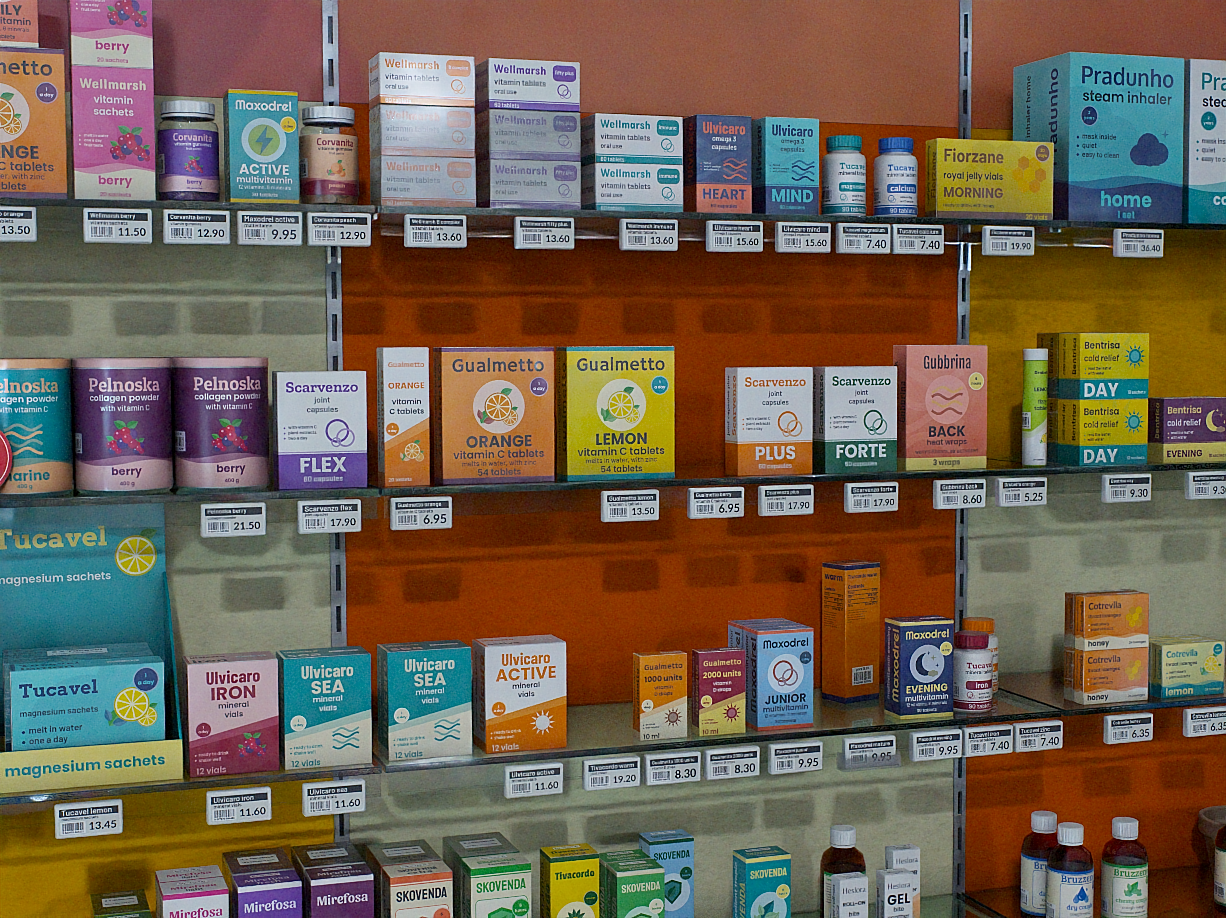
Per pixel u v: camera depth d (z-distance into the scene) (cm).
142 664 187.0
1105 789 253.9
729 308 230.7
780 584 235.4
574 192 199.0
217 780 187.8
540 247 194.4
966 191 215.0
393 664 195.3
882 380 212.6
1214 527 257.4
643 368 202.5
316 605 215.4
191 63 206.9
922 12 237.3
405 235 189.7
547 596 224.9
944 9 238.3
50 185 180.5
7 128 178.9
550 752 199.8
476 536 221.4
